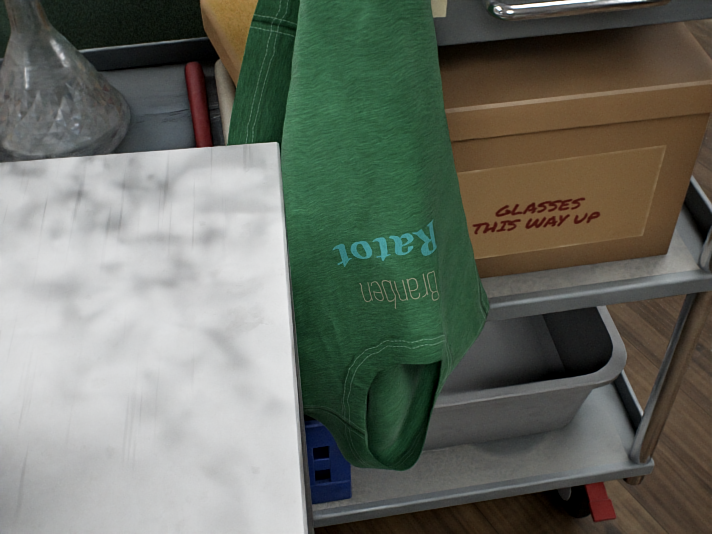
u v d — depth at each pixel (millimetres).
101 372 426
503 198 743
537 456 1041
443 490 1013
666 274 810
